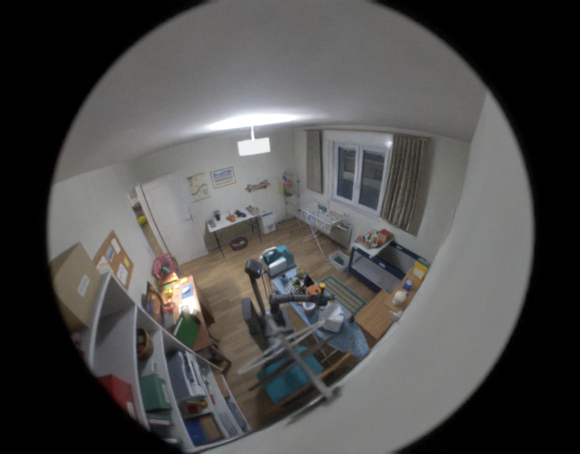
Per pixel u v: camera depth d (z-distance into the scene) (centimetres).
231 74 29.8
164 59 13.1
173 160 251.8
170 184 255.9
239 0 5.7
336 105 82.8
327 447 5.4
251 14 9.0
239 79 34.5
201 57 17.6
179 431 29.2
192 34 9.9
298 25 12.5
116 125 30.0
